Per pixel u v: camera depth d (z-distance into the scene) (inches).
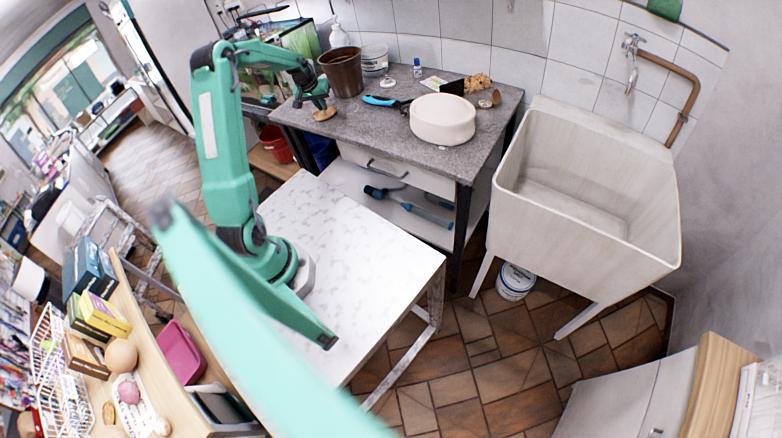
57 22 71.86
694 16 13.22
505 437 37.38
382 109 36.01
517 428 37.87
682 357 15.68
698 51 15.40
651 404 16.57
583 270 26.67
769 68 8.41
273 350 4.50
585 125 29.49
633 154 27.01
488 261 39.24
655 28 17.73
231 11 52.46
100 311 21.14
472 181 26.79
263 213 33.76
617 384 25.06
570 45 26.52
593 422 25.01
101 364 20.79
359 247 28.86
